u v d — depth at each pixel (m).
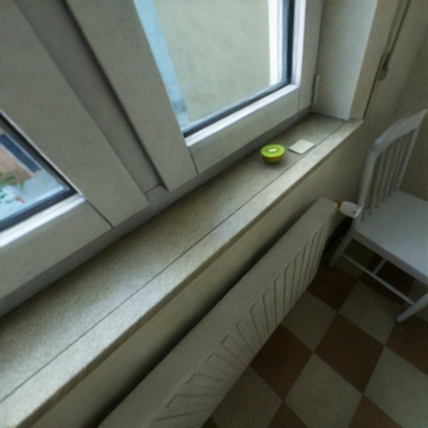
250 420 0.921
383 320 1.143
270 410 0.938
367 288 1.261
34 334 0.316
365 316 1.162
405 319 1.139
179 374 0.436
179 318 0.492
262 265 0.587
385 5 0.517
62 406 0.349
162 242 0.413
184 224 0.439
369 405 0.927
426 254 0.890
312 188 0.744
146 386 0.427
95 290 0.356
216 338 0.475
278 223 0.665
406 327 1.114
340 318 1.164
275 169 0.541
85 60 0.272
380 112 0.929
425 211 1.041
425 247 0.912
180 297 0.455
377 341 1.081
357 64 0.578
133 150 0.367
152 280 0.361
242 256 0.585
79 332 0.313
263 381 1.007
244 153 0.586
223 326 0.491
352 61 0.581
